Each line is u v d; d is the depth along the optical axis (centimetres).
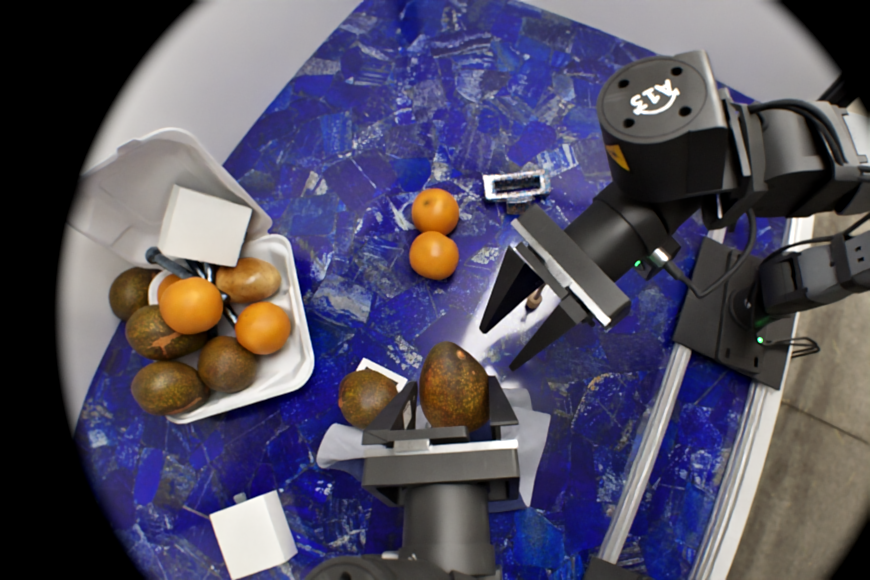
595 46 70.0
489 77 66.6
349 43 67.8
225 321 52.0
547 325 27.0
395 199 59.5
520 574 47.0
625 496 48.5
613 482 50.3
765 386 52.5
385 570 14.6
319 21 63.9
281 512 46.9
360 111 63.6
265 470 48.7
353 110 63.6
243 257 52.3
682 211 25.0
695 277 55.5
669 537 48.7
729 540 49.0
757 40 58.1
